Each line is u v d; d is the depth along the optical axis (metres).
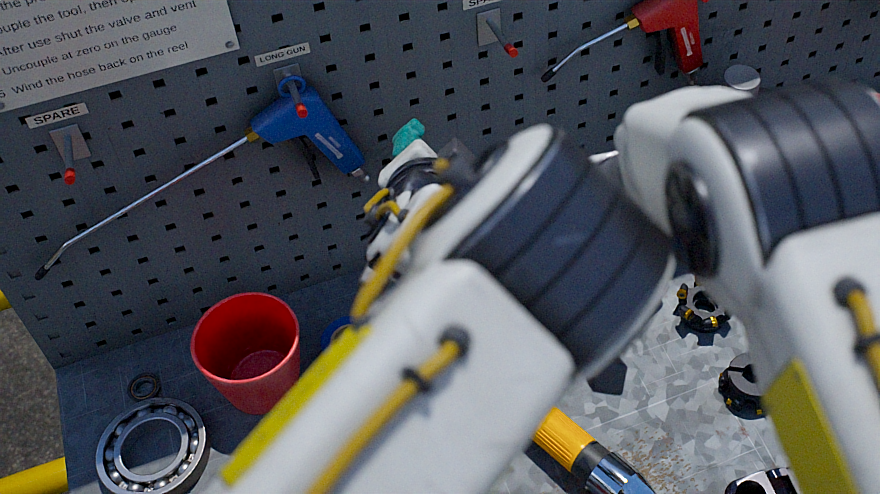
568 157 0.411
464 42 1.031
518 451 0.388
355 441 0.357
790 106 0.420
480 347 0.386
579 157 0.417
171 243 1.076
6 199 0.954
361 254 1.206
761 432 1.078
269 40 0.939
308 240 1.153
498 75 1.082
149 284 1.137
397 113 1.066
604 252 0.400
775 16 1.183
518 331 0.392
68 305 1.083
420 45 1.012
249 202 1.076
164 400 1.093
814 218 0.399
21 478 1.501
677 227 0.449
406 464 0.369
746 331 0.427
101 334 1.135
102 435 1.069
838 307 0.380
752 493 1.021
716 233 0.412
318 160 1.071
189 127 0.975
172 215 1.048
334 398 0.368
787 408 0.399
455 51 1.035
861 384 0.366
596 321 0.397
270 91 0.982
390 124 1.073
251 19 0.915
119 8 0.856
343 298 1.200
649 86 1.187
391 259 0.409
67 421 1.104
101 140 0.947
